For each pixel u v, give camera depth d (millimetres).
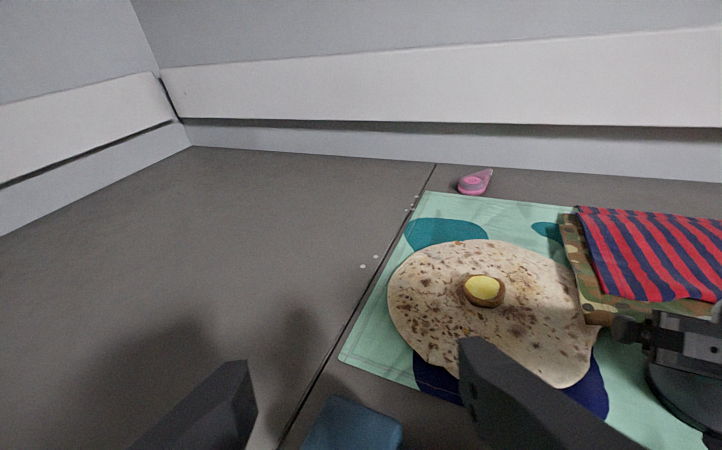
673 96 351
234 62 586
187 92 658
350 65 483
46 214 566
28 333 329
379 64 464
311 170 584
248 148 726
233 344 288
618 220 343
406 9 442
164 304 341
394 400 231
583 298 268
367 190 496
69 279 398
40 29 523
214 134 747
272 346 281
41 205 558
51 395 267
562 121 408
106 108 593
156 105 675
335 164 594
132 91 629
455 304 288
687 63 332
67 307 355
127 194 594
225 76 594
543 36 396
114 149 647
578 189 428
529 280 301
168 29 632
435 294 300
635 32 339
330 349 272
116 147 650
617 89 368
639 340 142
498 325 265
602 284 272
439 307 287
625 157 432
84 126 567
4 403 266
